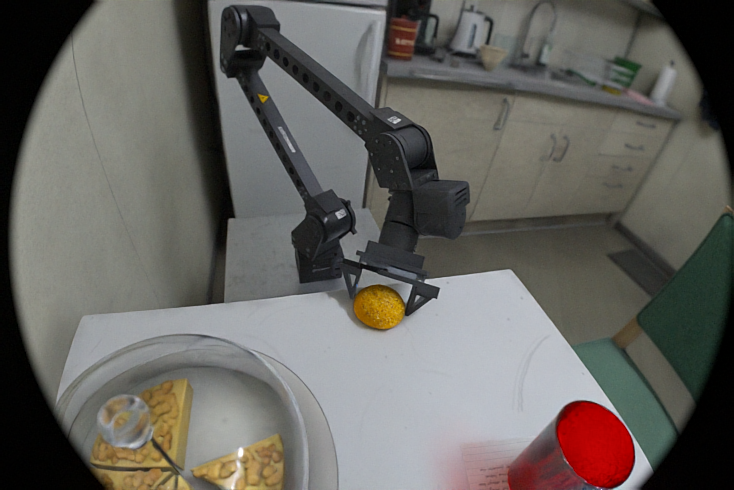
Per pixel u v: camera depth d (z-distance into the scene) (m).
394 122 0.418
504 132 1.447
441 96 1.258
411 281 0.429
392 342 0.432
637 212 2.046
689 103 1.592
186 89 1.100
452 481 0.306
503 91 1.311
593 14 1.723
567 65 1.916
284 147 0.597
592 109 1.489
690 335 0.592
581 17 1.723
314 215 0.590
